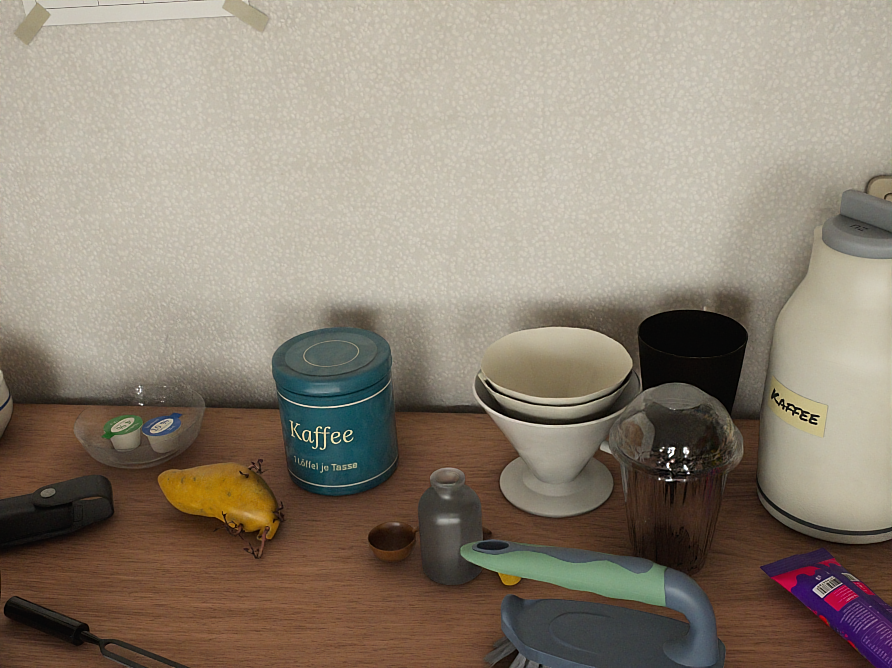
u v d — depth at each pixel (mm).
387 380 943
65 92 996
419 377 1088
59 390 1153
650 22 901
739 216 968
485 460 998
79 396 1154
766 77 909
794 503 866
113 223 1053
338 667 769
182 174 1019
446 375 1083
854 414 805
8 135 1024
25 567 891
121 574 876
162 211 1040
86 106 1000
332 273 1047
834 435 818
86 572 881
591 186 973
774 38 894
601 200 978
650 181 964
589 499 925
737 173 950
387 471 972
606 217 985
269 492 908
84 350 1126
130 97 990
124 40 966
